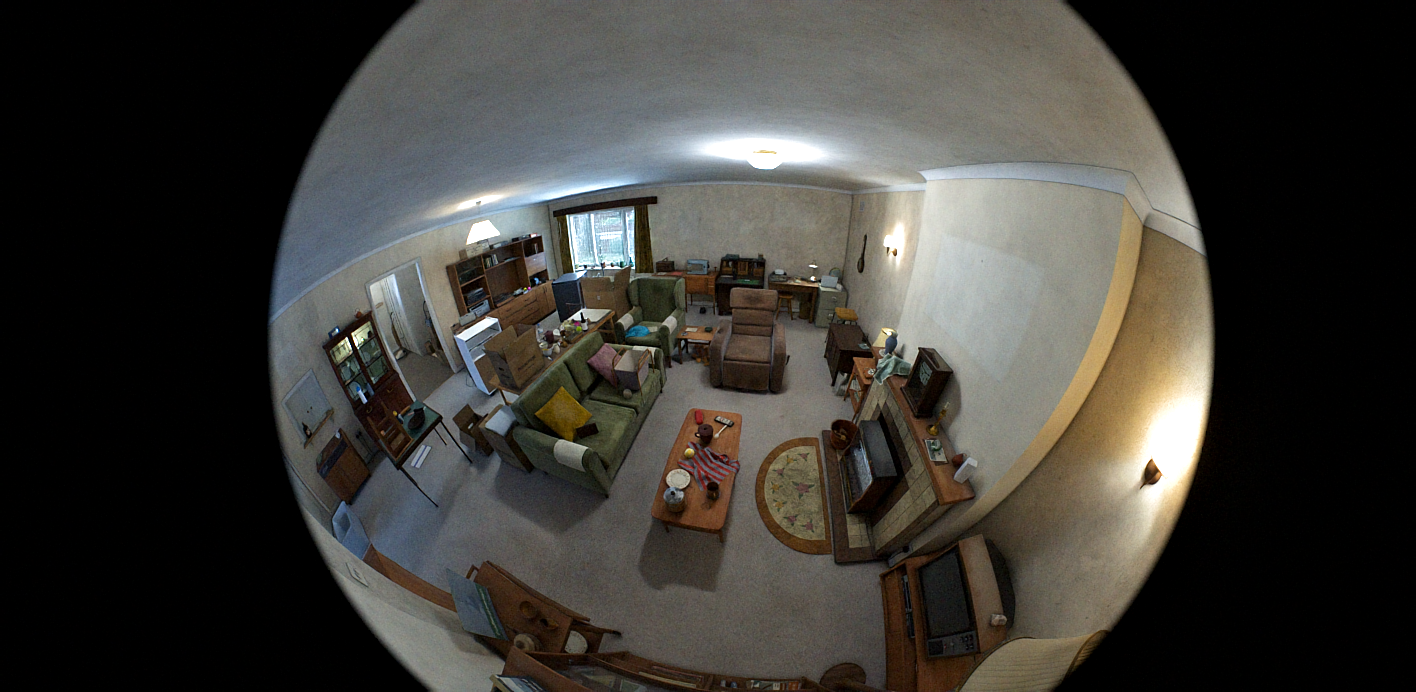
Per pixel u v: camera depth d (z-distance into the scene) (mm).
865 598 1108
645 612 1035
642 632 899
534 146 878
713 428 1906
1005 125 361
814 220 4420
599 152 1371
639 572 1293
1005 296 826
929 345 1507
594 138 1038
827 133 1070
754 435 2540
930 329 1506
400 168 291
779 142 1385
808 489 1978
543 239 4792
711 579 1313
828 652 795
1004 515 750
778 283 4571
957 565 642
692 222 4691
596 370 2368
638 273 5309
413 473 1201
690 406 2875
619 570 1276
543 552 1226
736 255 4708
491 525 1236
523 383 1869
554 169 1564
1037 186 510
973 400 1013
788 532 1641
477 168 828
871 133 927
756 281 4520
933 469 1001
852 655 741
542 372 2067
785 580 1309
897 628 744
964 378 1113
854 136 1035
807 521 1716
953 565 665
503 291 3897
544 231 4764
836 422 2394
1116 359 305
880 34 240
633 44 320
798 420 2728
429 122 212
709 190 4364
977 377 1007
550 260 5167
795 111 823
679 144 1453
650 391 2513
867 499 1587
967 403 1058
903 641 615
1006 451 711
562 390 1909
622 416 2090
